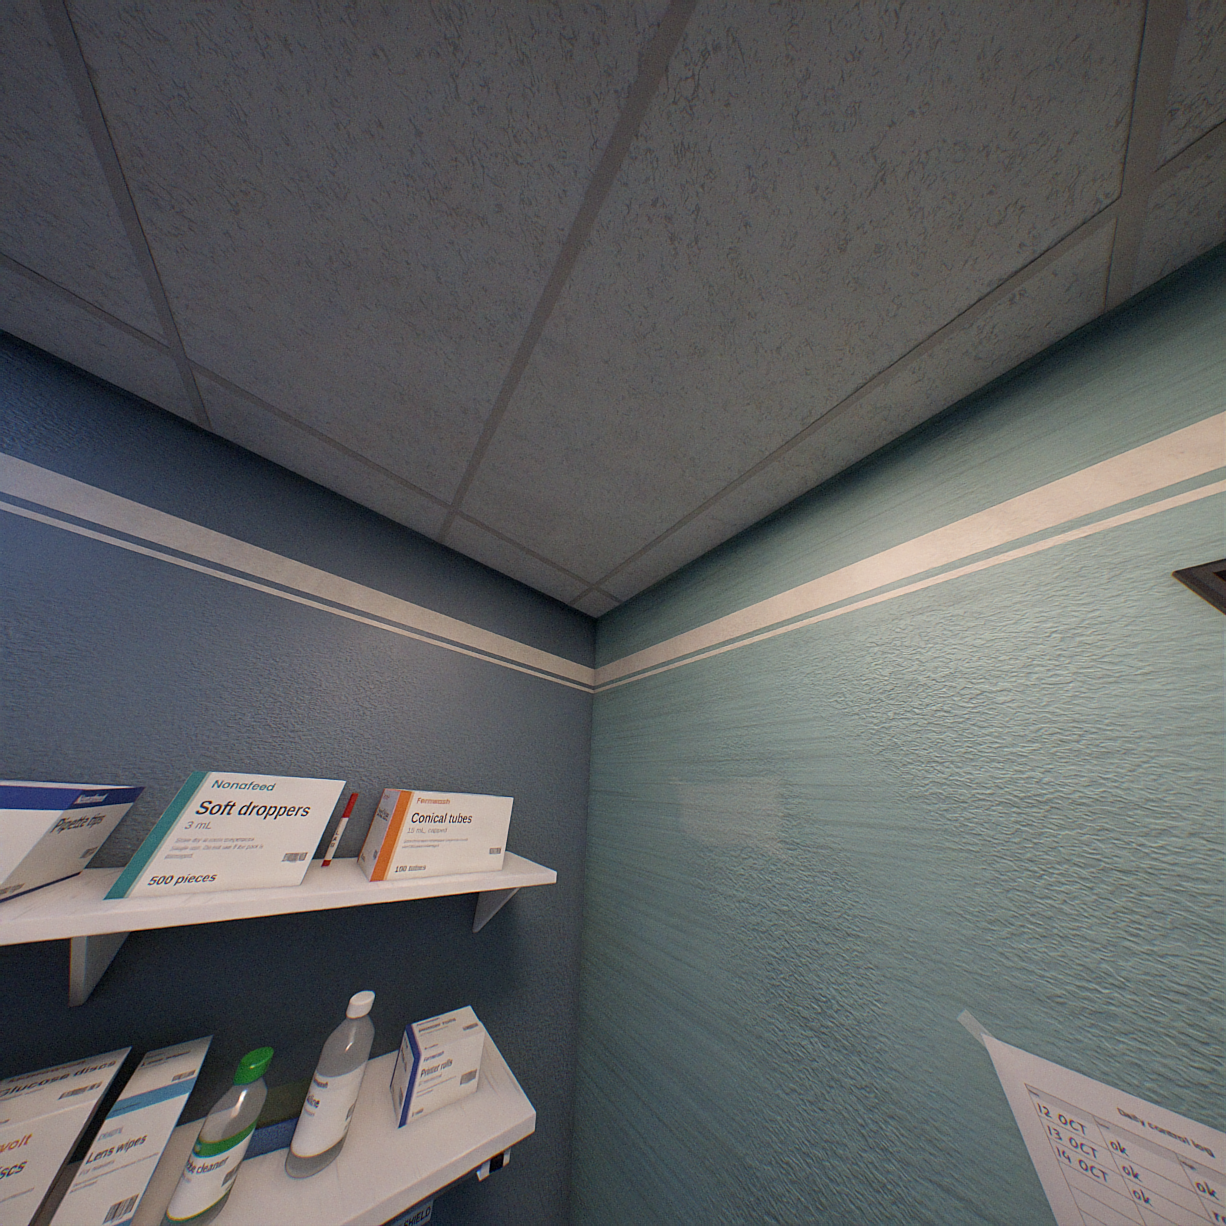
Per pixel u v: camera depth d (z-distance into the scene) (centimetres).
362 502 94.4
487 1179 59.2
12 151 43.5
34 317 59.7
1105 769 37.3
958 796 45.1
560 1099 70.7
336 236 48.3
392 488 89.3
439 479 85.4
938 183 41.2
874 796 51.9
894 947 44.5
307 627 75.9
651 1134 58.6
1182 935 31.0
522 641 116.1
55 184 45.7
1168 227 43.1
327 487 90.4
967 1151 35.2
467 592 109.3
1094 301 49.6
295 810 49.0
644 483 82.6
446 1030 54.6
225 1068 47.3
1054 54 34.0
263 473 83.1
